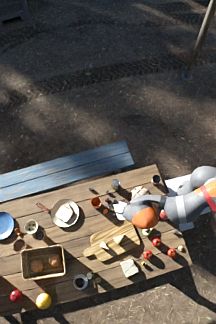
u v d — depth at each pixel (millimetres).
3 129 2952
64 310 2118
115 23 3787
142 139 2853
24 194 2131
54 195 1809
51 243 1664
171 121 2955
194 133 2879
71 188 1830
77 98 3127
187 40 3596
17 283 1551
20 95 3174
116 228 1684
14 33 3755
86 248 1647
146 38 3616
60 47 3558
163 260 1603
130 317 2084
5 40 3688
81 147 2823
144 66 3351
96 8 3991
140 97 3112
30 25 3832
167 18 3847
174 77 3258
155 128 2914
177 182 1811
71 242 1665
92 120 2977
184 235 2386
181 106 3049
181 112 3009
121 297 2161
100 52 3485
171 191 1783
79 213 1750
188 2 4083
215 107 3040
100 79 3259
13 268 1593
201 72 3302
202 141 2832
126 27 3737
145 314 2092
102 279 1561
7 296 1514
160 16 3871
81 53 3485
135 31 3692
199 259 2284
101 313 2102
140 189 1738
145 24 3769
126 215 1201
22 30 3780
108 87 3196
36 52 3527
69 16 3905
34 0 4187
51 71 3344
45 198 1801
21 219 1736
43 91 3190
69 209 1728
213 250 2311
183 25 3765
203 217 2458
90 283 1551
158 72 3299
